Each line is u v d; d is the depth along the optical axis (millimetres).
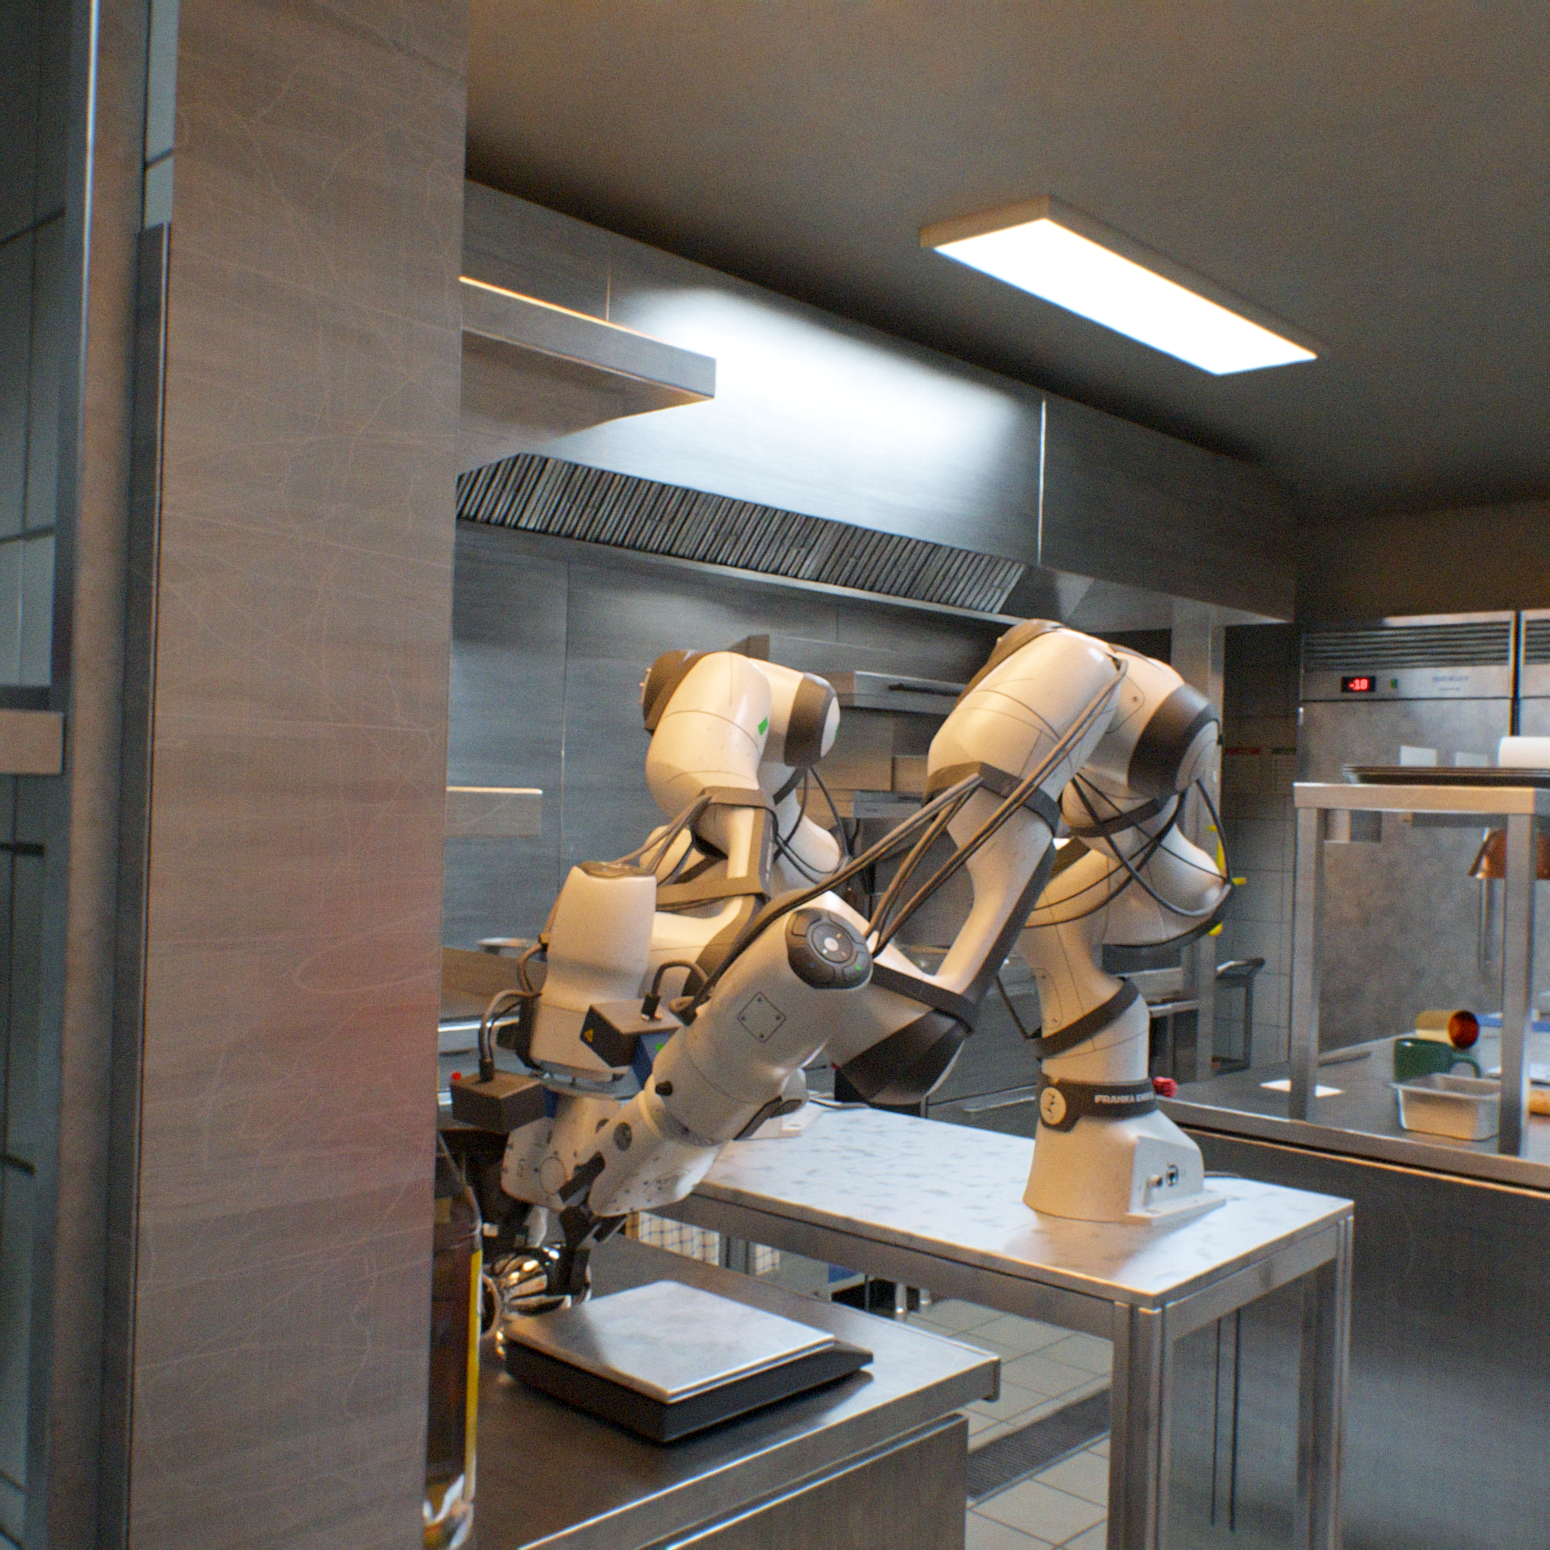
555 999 1361
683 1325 1259
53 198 771
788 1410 1201
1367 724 5294
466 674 3959
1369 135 2648
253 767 720
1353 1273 2305
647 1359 1181
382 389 765
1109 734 1385
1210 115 2591
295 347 731
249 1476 726
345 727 754
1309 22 2274
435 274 785
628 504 4025
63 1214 688
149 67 704
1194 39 2336
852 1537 1198
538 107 2642
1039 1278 1481
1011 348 3966
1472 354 3891
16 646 789
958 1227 1601
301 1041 741
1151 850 1570
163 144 693
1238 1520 2417
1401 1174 2261
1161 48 2367
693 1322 1267
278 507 726
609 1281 1501
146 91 706
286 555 730
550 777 4159
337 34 743
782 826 1945
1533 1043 3264
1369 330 3724
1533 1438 2133
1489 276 3323
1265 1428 2391
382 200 762
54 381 766
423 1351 794
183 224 691
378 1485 776
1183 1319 1454
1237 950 6416
